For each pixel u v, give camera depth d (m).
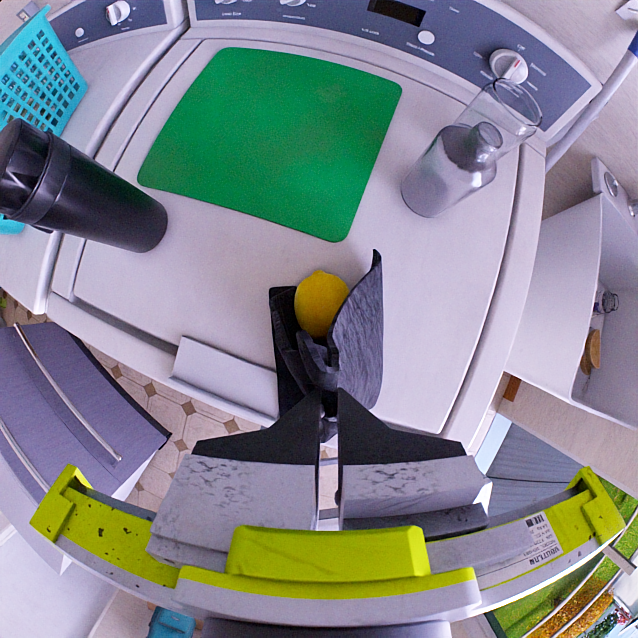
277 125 0.297
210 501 0.056
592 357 0.651
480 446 1.324
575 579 1.585
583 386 0.747
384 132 0.303
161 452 1.249
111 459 0.803
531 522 0.050
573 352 0.424
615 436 0.552
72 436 0.718
